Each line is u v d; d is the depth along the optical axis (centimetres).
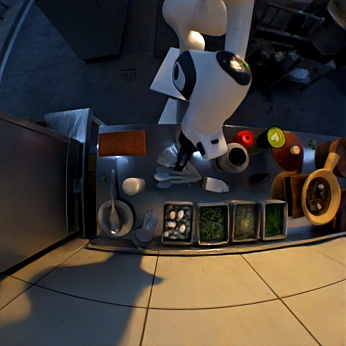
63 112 58.2
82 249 45.3
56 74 152.1
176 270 37.4
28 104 151.1
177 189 53.1
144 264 40.0
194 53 22.6
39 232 34.0
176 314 22.3
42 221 35.7
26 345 11.9
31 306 18.7
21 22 163.1
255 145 53.2
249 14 18.6
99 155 53.7
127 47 151.1
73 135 57.4
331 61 94.0
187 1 32.9
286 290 24.8
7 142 25.3
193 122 27.6
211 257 43.9
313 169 52.0
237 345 15.2
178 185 53.1
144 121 144.9
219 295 26.9
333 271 26.5
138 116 145.4
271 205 48.6
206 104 22.5
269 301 22.9
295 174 52.1
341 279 23.0
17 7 168.1
